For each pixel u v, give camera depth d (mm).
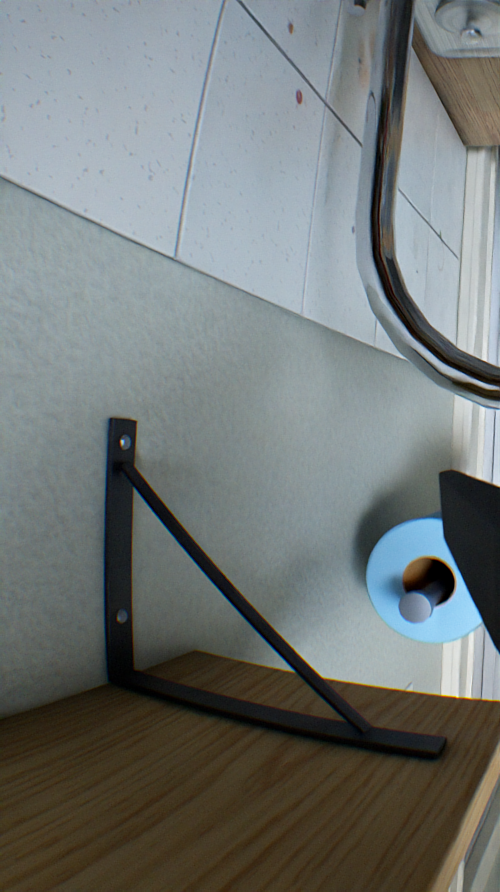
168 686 266
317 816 180
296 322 491
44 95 237
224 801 179
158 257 332
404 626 525
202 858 142
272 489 447
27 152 230
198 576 352
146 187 308
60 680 232
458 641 882
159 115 315
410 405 764
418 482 791
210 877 133
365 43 590
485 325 1069
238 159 392
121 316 303
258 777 201
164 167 321
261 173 420
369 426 636
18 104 223
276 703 278
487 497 69
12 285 234
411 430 767
